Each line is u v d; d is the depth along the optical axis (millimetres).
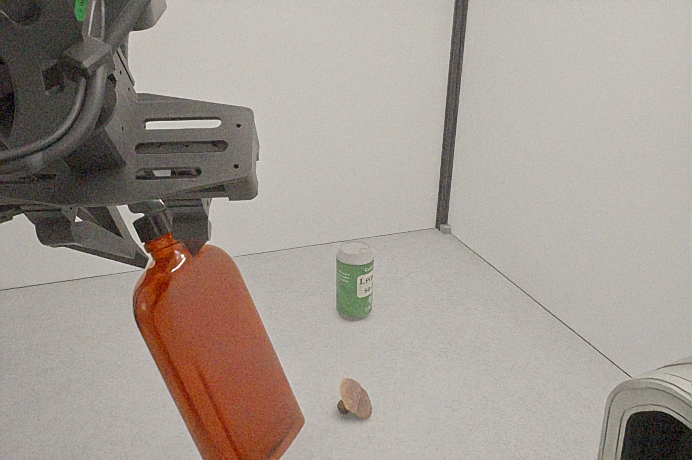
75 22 187
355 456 653
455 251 1151
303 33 993
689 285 680
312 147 1085
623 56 729
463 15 1061
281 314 929
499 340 866
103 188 262
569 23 813
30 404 729
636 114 722
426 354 832
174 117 281
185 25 924
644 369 764
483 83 1040
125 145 267
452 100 1124
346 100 1070
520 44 924
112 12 274
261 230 1119
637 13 700
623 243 770
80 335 870
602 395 753
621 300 787
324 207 1146
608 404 310
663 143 689
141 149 290
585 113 806
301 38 995
